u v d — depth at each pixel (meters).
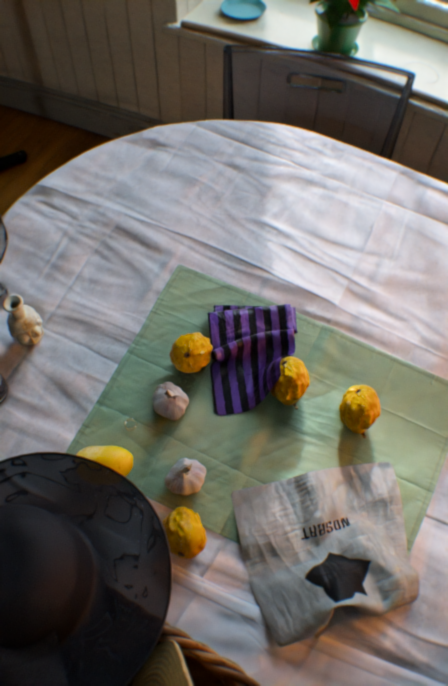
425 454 0.901
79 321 1.000
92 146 2.226
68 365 0.961
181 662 0.524
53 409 0.925
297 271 1.055
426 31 1.643
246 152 1.191
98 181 1.148
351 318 1.012
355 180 1.162
